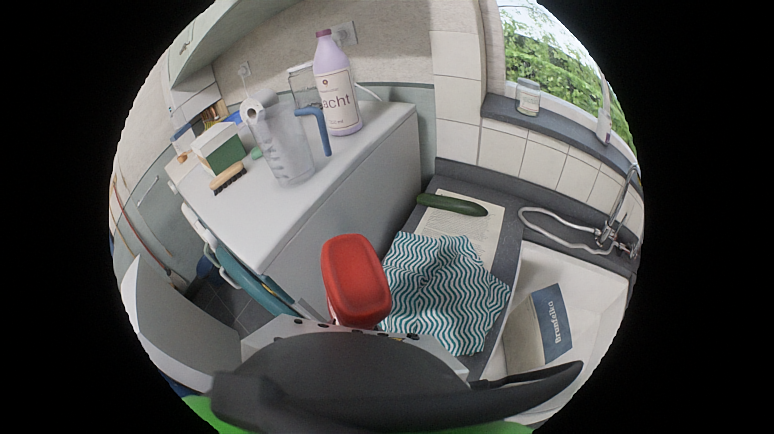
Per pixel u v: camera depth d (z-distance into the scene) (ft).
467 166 2.062
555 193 1.641
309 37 1.786
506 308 1.286
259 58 2.269
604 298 1.287
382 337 0.222
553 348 0.990
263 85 2.660
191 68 1.788
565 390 0.918
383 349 0.185
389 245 2.094
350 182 1.292
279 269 0.978
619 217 1.140
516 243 1.617
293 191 1.144
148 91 1.855
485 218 1.848
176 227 4.311
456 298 1.352
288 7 1.425
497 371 1.594
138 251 2.968
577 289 1.557
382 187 1.651
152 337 1.207
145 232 3.243
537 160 1.596
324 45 1.041
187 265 4.795
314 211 1.099
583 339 1.342
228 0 0.484
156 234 3.649
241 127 2.342
